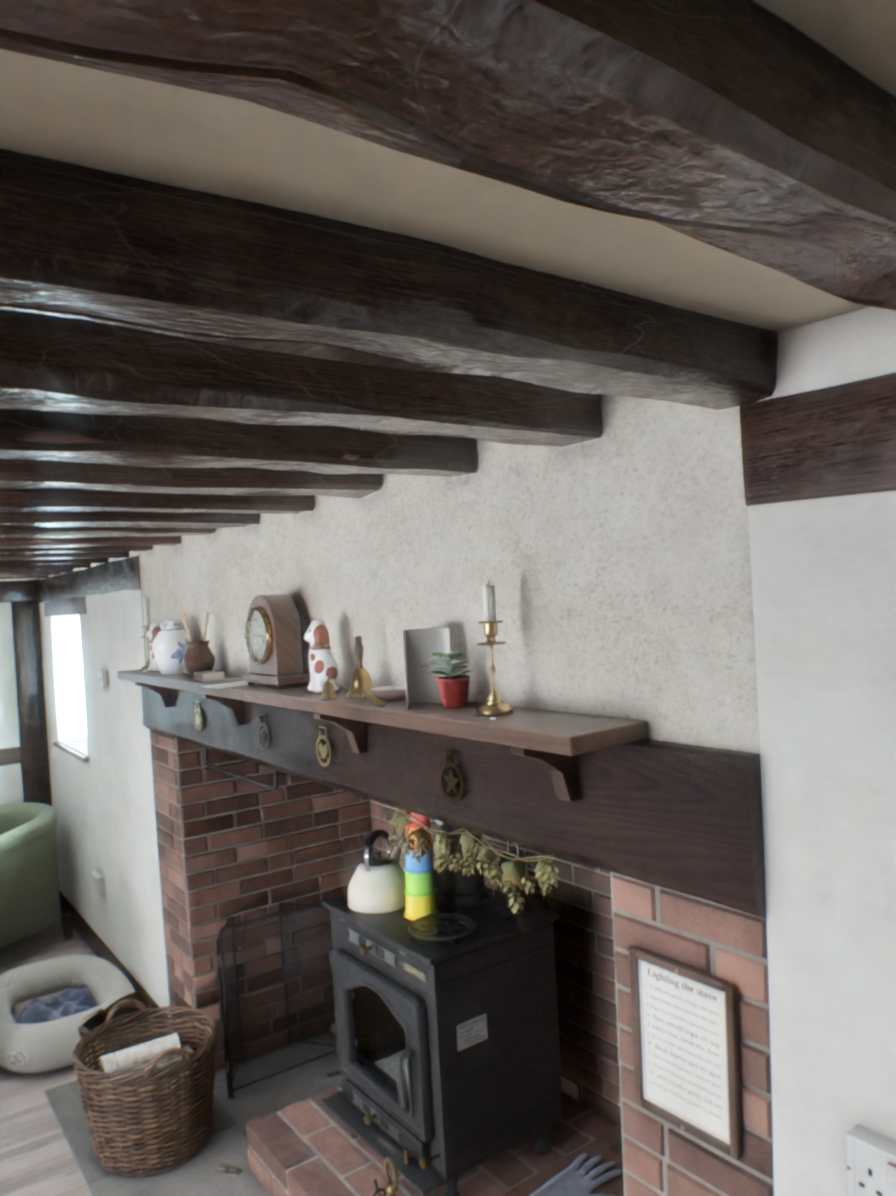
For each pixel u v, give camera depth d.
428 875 2.481
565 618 1.482
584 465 1.427
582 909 2.681
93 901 4.471
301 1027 3.255
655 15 0.413
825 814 1.100
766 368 1.111
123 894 3.957
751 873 1.167
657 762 1.295
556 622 1.501
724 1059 1.236
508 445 1.581
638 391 1.066
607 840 1.387
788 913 1.150
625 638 1.373
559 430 1.330
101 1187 2.601
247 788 3.387
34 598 5.200
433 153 0.463
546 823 1.506
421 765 1.817
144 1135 2.627
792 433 1.105
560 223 0.759
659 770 1.293
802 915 1.133
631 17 0.403
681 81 0.427
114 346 0.933
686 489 1.261
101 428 1.242
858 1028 1.072
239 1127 2.907
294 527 2.310
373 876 2.564
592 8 0.386
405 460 1.554
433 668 1.615
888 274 0.689
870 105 0.548
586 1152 2.007
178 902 3.309
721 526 1.215
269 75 0.383
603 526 1.399
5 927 4.271
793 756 1.135
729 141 0.469
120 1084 2.604
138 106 0.537
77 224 0.603
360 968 2.471
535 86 0.411
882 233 0.604
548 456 1.496
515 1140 2.362
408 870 2.487
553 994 2.458
